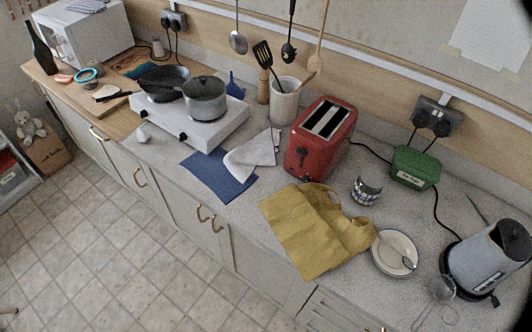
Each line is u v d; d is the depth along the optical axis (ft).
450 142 2.879
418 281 2.321
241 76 4.329
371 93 3.129
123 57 4.847
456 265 2.202
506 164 2.594
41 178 6.454
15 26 5.239
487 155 2.683
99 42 4.443
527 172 2.474
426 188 2.993
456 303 2.172
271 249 2.555
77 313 4.616
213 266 5.304
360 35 2.822
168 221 5.348
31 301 4.668
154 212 6.072
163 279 5.117
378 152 3.348
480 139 2.638
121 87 4.098
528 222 2.659
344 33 2.915
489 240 1.856
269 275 3.655
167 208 4.678
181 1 3.926
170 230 5.793
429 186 3.011
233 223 2.736
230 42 3.723
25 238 5.532
